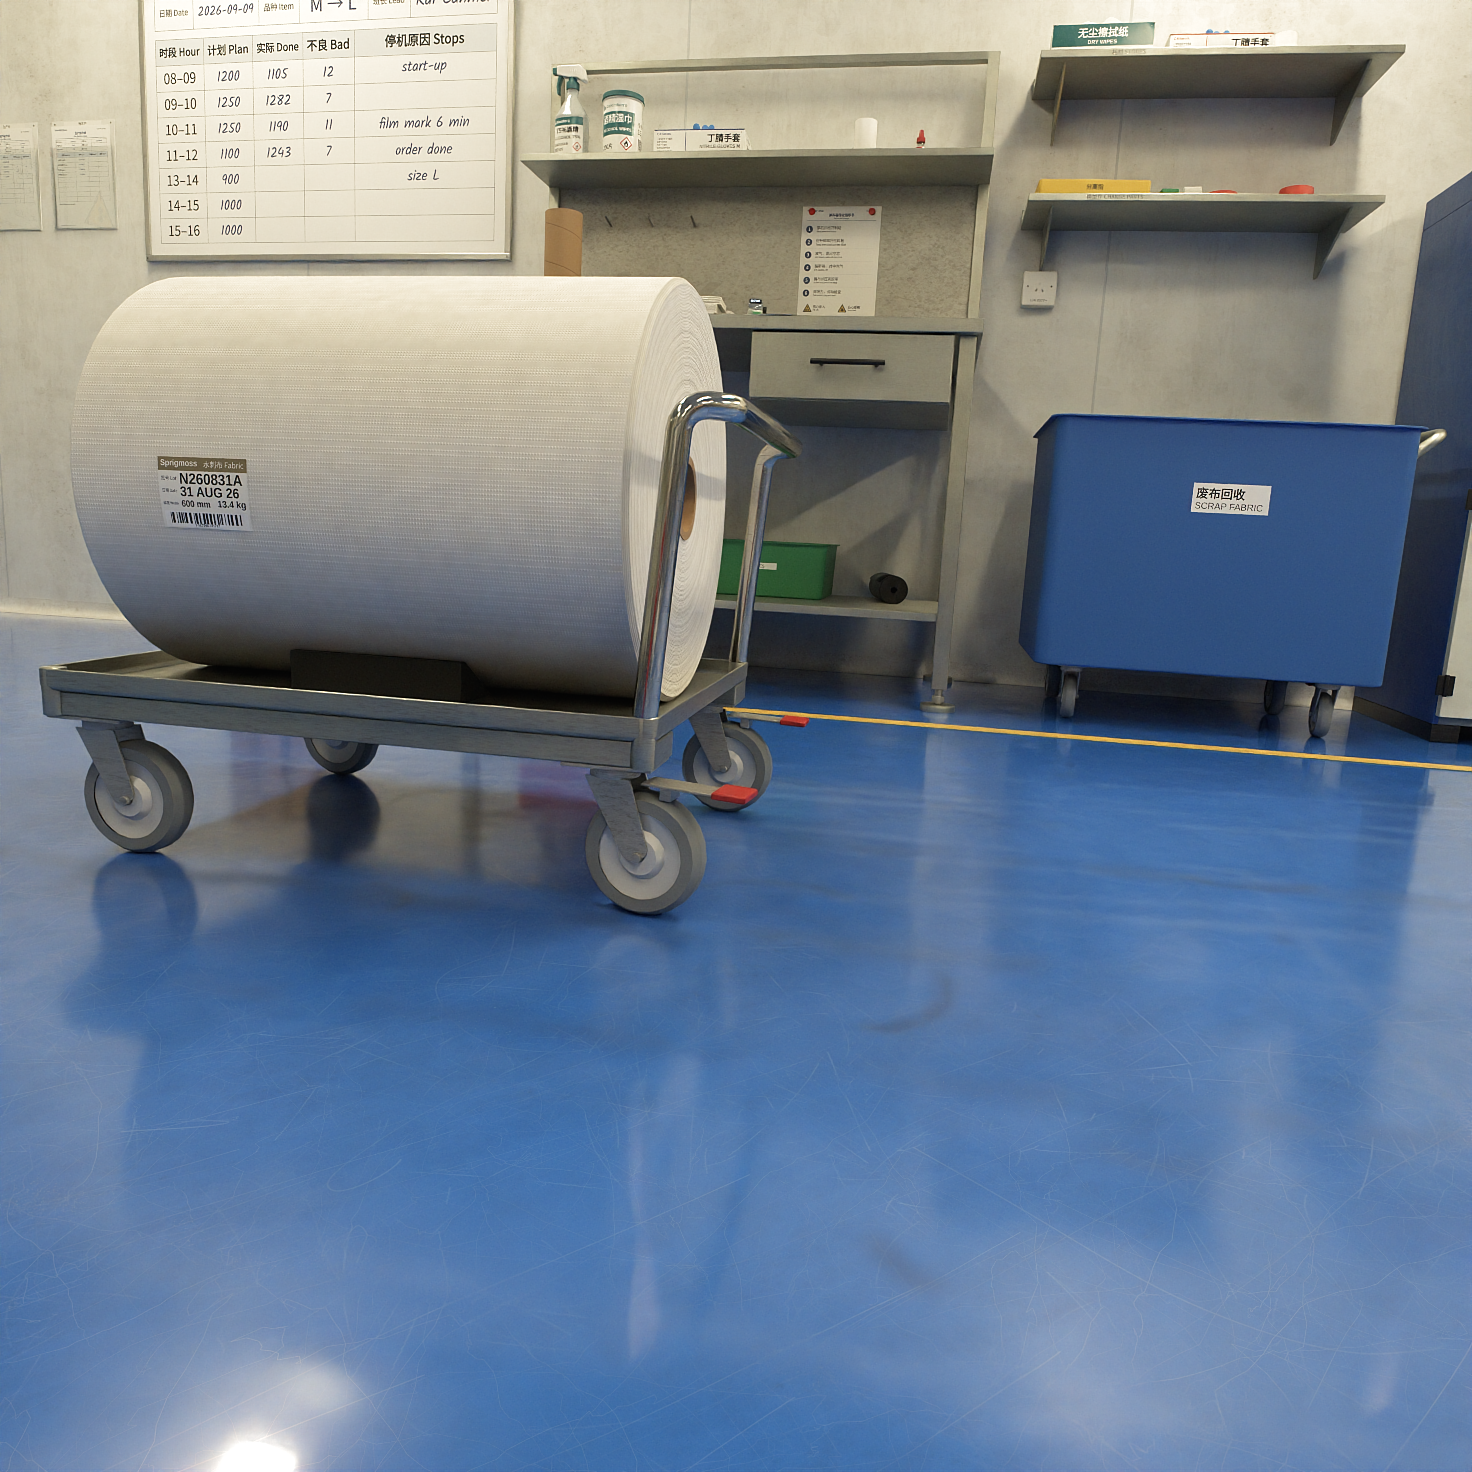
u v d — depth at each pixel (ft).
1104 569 7.359
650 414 3.314
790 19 9.090
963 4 8.818
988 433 9.364
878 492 9.628
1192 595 7.279
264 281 3.698
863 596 9.811
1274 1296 1.771
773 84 9.206
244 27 9.962
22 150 10.601
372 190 9.997
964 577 9.612
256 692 3.422
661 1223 1.890
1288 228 8.534
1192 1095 2.432
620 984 2.879
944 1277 1.785
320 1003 2.672
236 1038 2.470
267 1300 1.649
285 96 10.001
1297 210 8.080
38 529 11.344
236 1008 2.619
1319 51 7.691
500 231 9.836
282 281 3.685
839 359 7.345
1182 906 3.750
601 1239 1.839
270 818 4.258
